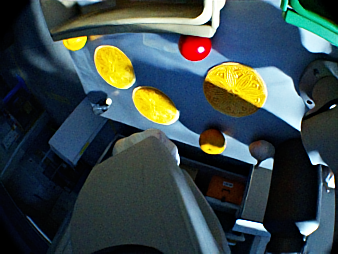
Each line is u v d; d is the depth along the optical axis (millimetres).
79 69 444
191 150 2220
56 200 4956
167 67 334
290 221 222
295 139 321
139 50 324
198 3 199
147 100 431
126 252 75
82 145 2014
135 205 77
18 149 2984
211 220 113
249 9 187
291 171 283
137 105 464
